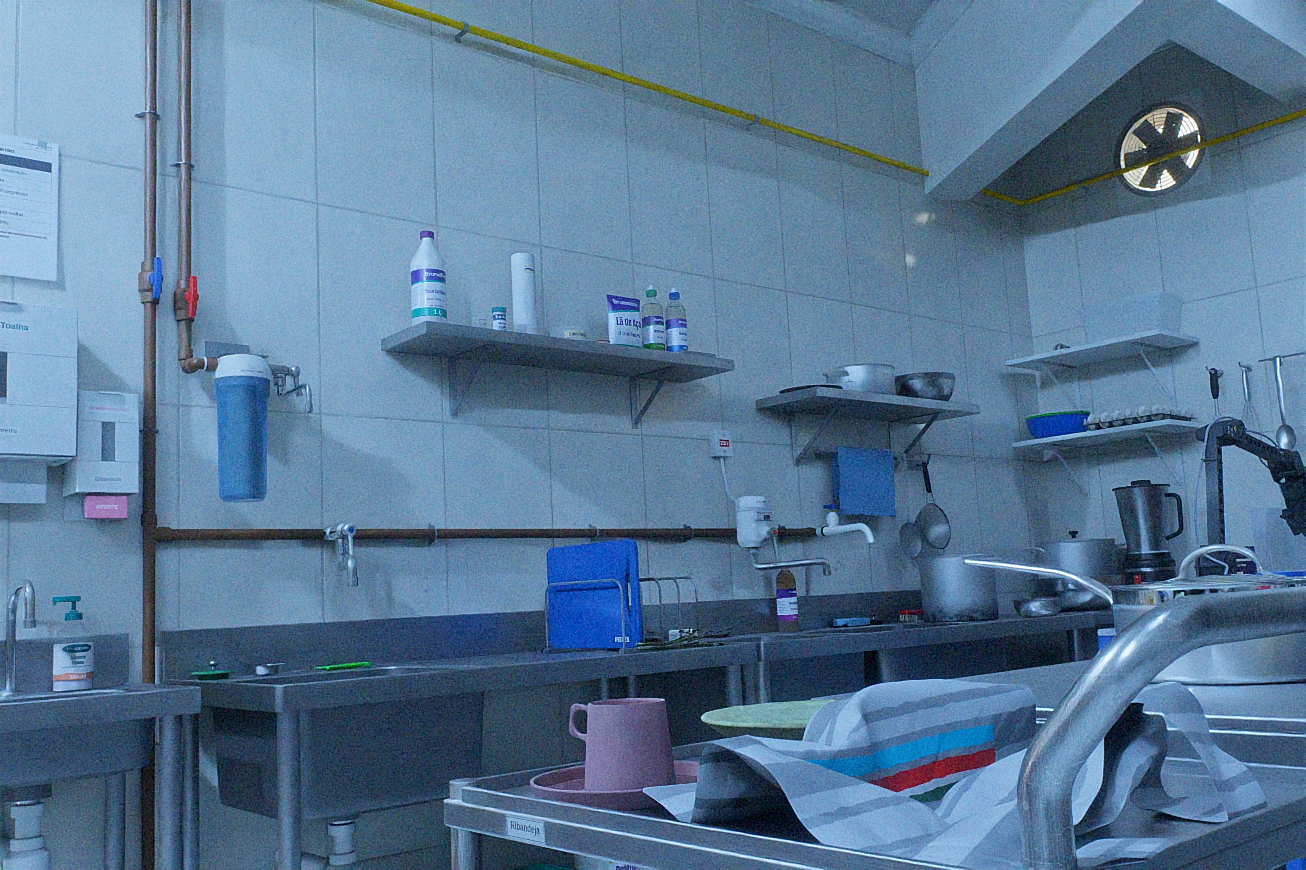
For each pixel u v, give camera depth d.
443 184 3.085
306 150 2.844
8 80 2.430
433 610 2.901
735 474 3.635
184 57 2.642
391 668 2.644
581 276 3.344
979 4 3.985
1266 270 4.149
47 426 2.273
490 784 0.993
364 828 2.712
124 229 2.541
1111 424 4.296
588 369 3.261
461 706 2.313
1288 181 4.106
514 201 3.226
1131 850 0.575
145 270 2.521
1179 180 4.389
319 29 2.910
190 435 2.574
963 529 4.361
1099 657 0.545
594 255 3.385
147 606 2.436
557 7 3.419
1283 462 3.469
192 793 2.401
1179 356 4.372
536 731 3.047
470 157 3.151
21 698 2.188
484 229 3.150
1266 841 0.687
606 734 0.922
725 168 3.788
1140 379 4.483
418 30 3.098
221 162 2.702
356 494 2.809
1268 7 3.616
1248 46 3.671
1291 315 4.078
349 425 2.821
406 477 2.901
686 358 3.259
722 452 3.567
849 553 3.931
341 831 2.344
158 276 2.494
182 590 2.520
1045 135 3.945
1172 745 0.963
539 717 3.059
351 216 2.899
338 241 2.867
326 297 2.827
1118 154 4.587
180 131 2.622
